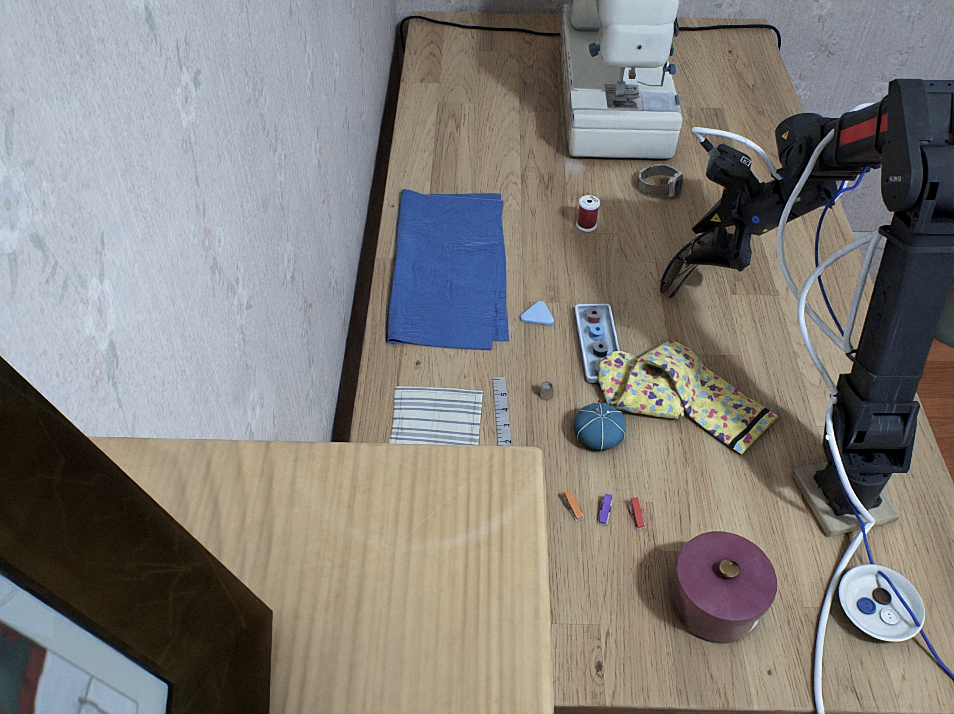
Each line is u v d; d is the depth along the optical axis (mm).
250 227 698
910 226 794
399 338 1148
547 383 1082
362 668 204
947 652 885
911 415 892
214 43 595
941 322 2151
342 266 1163
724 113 1519
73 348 399
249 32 682
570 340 1160
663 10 1235
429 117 1497
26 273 356
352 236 1245
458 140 1454
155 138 493
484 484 238
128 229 458
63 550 142
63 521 144
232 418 660
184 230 544
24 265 355
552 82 1576
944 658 881
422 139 1454
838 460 914
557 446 1046
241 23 659
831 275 1252
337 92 1092
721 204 1205
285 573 219
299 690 200
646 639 889
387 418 1070
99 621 151
